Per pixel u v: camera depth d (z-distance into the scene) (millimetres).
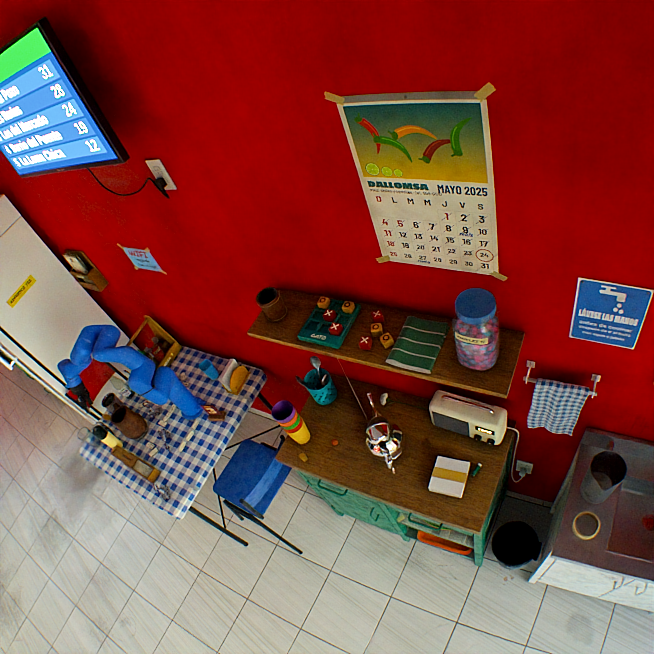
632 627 1520
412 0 613
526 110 680
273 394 2447
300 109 896
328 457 1637
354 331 1298
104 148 1082
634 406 1140
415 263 1123
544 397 1206
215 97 962
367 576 2077
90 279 2172
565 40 553
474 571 1941
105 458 2086
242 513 2037
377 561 2114
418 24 643
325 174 1020
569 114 646
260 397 2272
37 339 2211
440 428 1580
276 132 977
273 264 1424
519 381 1317
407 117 803
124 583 2369
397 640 1831
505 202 854
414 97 761
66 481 3003
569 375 1180
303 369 1982
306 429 1669
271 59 819
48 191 1750
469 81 688
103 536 2621
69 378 1947
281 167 1063
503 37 598
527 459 1711
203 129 1066
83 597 2360
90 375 2504
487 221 914
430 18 626
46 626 2268
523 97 664
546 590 1772
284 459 1684
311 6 691
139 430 2055
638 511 1276
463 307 984
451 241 1007
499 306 1104
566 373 1179
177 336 2427
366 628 1907
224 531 2168
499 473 1408
